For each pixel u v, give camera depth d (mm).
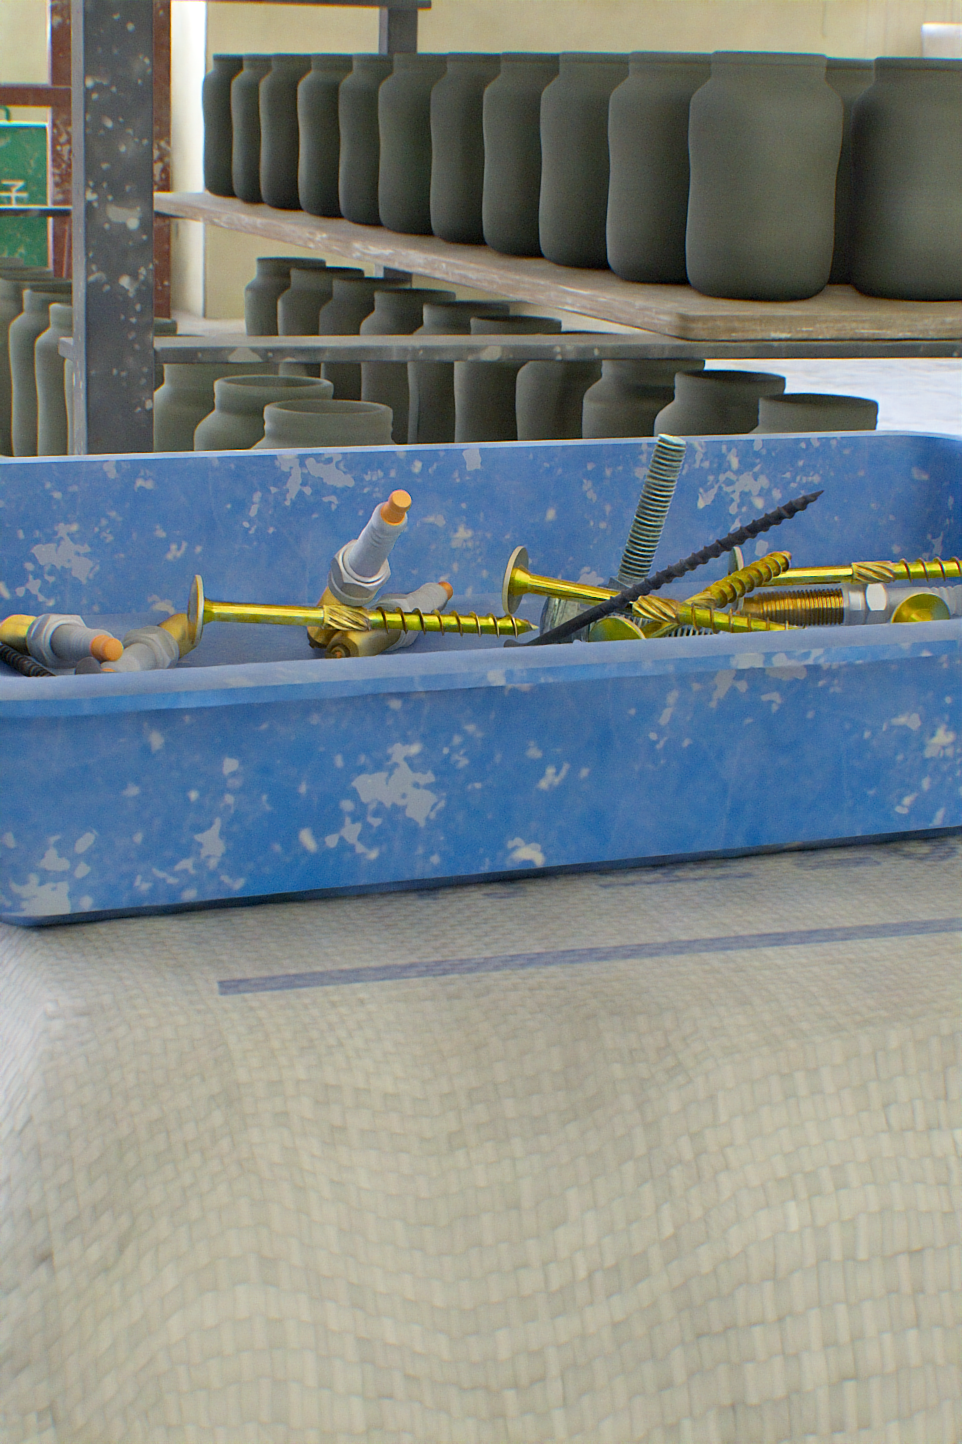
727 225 1299
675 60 1378
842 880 538
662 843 535
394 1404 419
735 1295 437
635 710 522
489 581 800
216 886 499
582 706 518
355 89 1863
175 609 763
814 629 534
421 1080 446
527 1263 435
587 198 1487
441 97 1677
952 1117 455
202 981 466
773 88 1282
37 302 1897
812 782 545
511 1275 433
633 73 1397
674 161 1382
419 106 1760
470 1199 436
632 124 1387
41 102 3241
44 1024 452
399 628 699
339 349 1177
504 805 518
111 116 1090
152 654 670
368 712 500
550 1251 436
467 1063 449
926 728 551
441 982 470
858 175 1342
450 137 1677
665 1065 451
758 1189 443
